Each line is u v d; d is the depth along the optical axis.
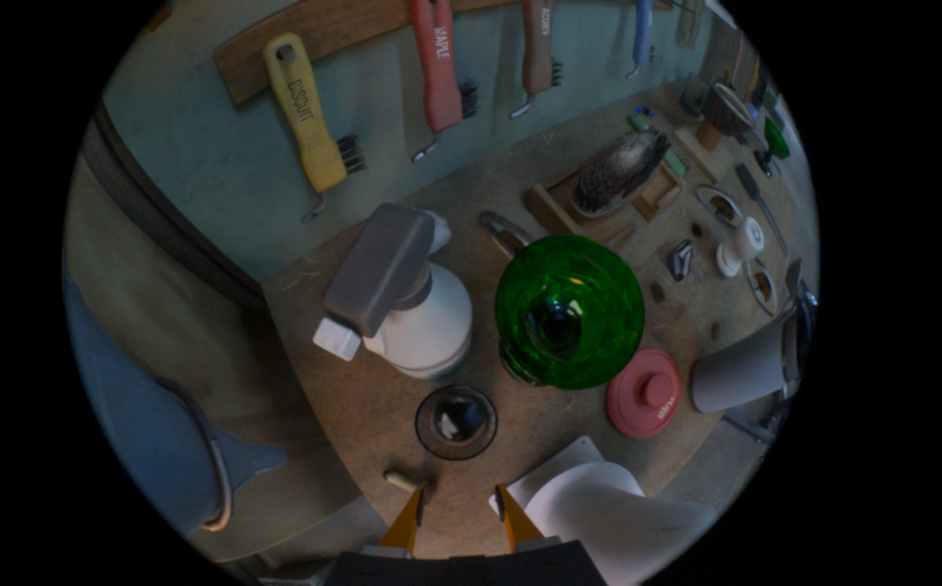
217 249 0.347
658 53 0.464
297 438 0.376
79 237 0.107
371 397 0.356
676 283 0.385
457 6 0.234
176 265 0.300
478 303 0.396
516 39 0.320
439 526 0.284
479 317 0.389
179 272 0.301
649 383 0.293
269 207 0.334
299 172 0.324
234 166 0.265
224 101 0.207
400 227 0.163
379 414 0.348
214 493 0.078
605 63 0.429
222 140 0.235
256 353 0.420
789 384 0.841
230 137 0.239
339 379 0.366
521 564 0.068
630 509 0.132
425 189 0.468
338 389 0.361
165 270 0.268
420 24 0.214
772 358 0.154
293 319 0.400
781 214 0.419
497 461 0.317
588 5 0.303
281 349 0.528
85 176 0.117
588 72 0.431
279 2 0.163
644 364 0.327
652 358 0.328
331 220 0.414
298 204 0.359
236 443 0.132
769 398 0.887
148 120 0.159
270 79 0.189
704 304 0.367
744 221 0.297
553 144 0.494
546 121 0.490
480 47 0.310
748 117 0.323
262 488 0.223
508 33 0.307
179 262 0.314
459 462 0.320
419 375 0.291
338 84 0.267
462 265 0.417
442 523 0.286
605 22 0.342
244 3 0.143
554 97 0.447
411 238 0.162
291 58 0.150
